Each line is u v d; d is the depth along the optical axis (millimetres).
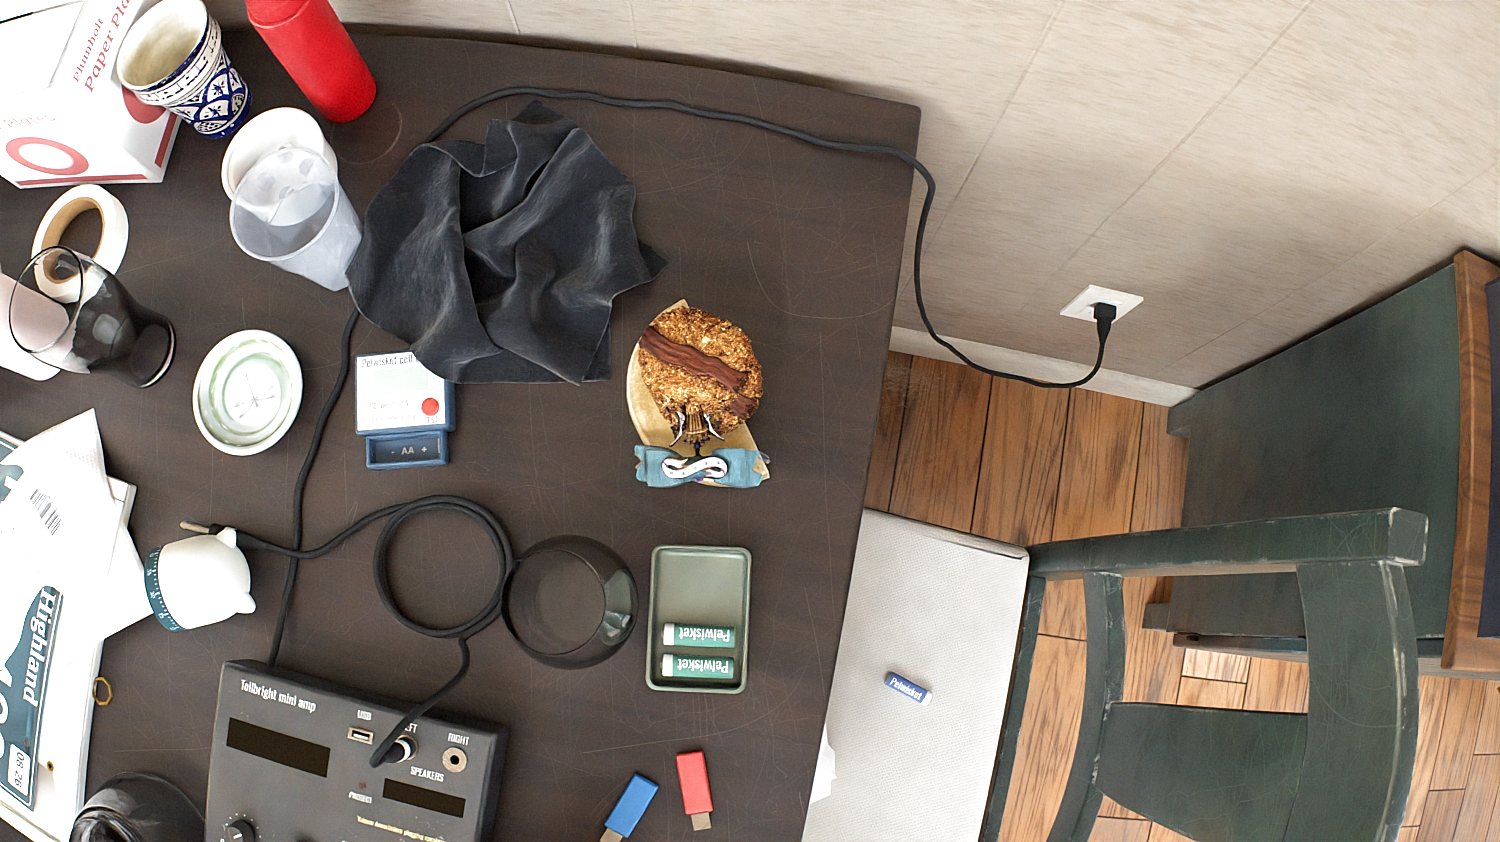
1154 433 1507
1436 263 801
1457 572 690
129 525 712
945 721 983
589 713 693
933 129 844
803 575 709
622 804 675
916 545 1011
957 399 1514
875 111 765
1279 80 621
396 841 627
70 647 681
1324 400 1016
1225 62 625
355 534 712
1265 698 1440
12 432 724
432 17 784
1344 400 969
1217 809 653
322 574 708
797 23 719
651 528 714
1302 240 862
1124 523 1485
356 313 733
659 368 676
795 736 691
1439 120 575
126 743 684
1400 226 763
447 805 631
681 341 679
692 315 684
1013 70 720
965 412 1511
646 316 738
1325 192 757
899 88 787
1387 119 609
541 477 719
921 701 974
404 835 628
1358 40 533
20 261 749
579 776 686
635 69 771
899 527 1015
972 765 976
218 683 693
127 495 704
